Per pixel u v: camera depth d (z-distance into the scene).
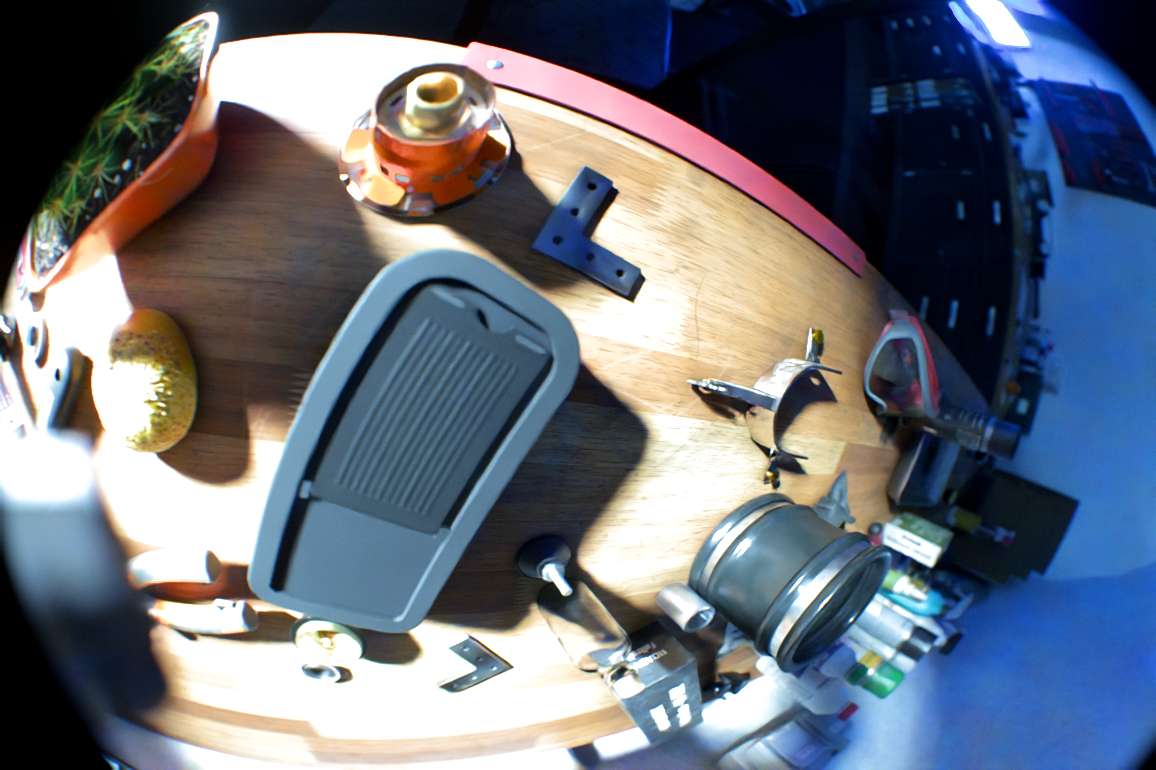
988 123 0.787
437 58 0.106
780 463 0.338
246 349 0.123
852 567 0.233
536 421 0.158
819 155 1.280
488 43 0.476
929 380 0.314
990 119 0.766
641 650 0.301
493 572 0.230
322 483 0.119
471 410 0.143
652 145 0.183
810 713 0.448
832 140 1.288
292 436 0.107
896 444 0.481
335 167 0.113
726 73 0.938
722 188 0.216
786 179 1.239
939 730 0.401
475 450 0.149
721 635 0.411
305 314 0.134
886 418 0.434
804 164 0.714
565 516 0.243
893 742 0.412
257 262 0.112
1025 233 0.959
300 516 0.118
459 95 0.085
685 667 0.281
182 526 0.116
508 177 0.157
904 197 1.308
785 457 0.339
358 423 0.120
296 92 0.078
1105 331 0.871
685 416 0.263
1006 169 0.819
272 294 0.122
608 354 0.220
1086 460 0.991
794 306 0.282
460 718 0.261
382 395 0.122
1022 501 0.908
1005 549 0.928
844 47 1.106
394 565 0.148
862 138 1.389
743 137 1.083
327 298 0.138
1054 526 0.876
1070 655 0.421
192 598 0.122
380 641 0.202
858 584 0.309
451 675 0.240
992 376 1.055
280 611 0.160
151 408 0.080
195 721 0.107
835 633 0.297
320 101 0.089
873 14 1.077
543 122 0.151
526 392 0.155
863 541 0.275
